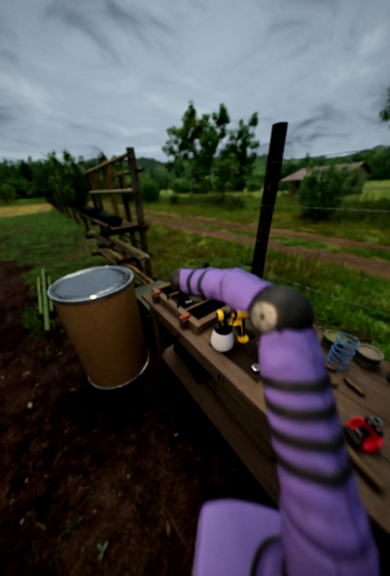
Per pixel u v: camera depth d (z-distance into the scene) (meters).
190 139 20.115
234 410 1.085
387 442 0.542
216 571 0.344
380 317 2.349
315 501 0.210
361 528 0.202
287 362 0.245
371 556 0.199
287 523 0.231
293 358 0.244
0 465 1.127
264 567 0.295
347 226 6.928
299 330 0.254
